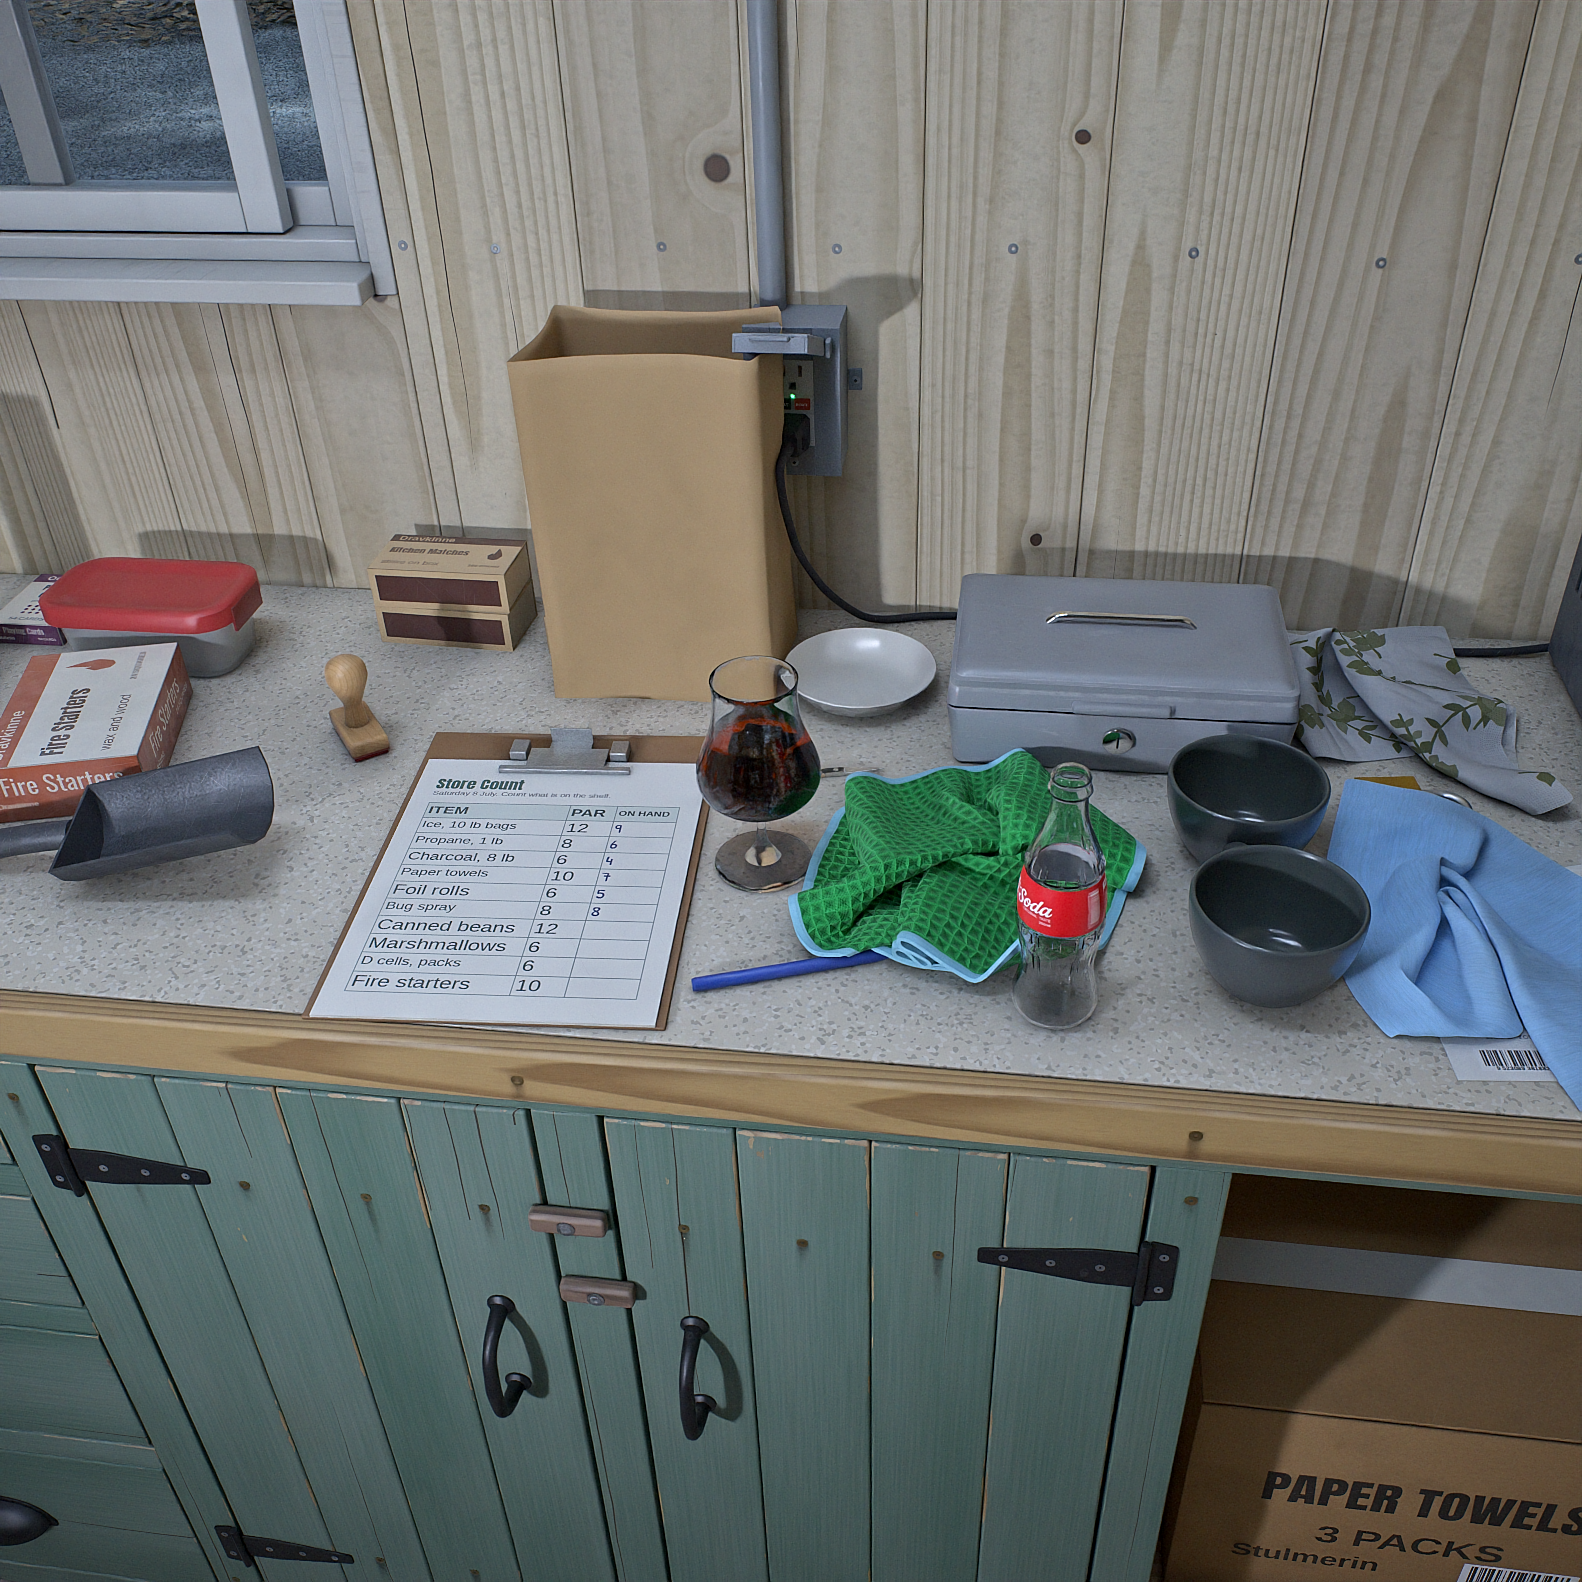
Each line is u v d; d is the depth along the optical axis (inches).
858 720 47.65
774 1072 35.65
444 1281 44.31
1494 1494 50.98
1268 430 47.67
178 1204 43.91
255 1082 40.26
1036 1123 35.22
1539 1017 35.50
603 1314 44.02
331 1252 44.19
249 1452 51.53
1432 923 37.68
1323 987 35.73
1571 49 40.55
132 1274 46.34
